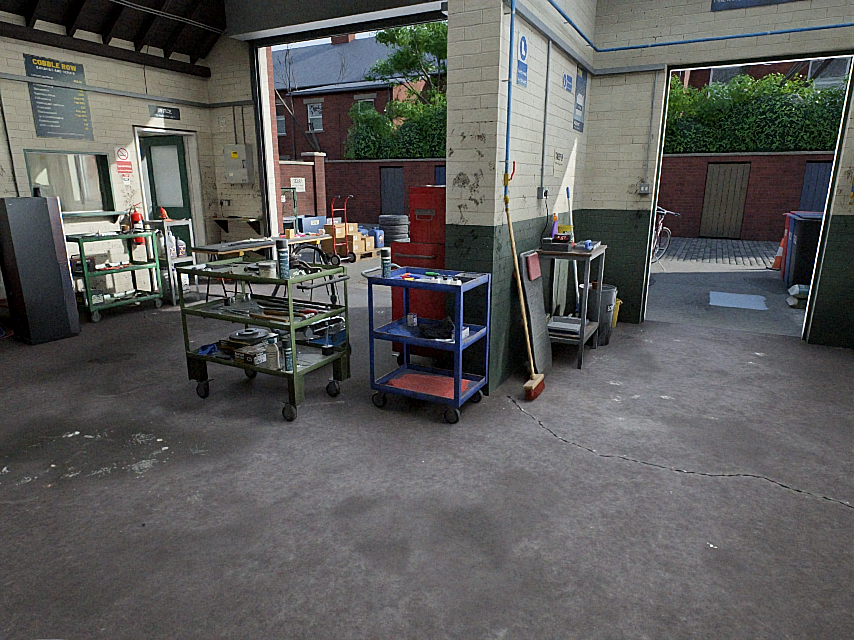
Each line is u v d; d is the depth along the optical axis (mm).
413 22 5685
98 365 4159
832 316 4622
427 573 1961
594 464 2717
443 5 3147
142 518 2277
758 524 2244
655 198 5149
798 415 3290
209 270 3279
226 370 4054
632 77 4923
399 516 2294
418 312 3873
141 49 6406
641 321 5462
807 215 6808
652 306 6148
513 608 1801
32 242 4539
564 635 1694
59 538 2149
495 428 3111
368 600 1834
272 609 1795
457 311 2943
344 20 5796
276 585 1902
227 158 7275
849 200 4343
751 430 3091
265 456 2791
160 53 6681
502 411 3340
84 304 5393
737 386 3754
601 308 4566
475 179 3282
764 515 2304
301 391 3115
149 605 1811
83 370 4050
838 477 2601
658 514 2310
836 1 4160
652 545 2114
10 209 4379
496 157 3193
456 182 3344
